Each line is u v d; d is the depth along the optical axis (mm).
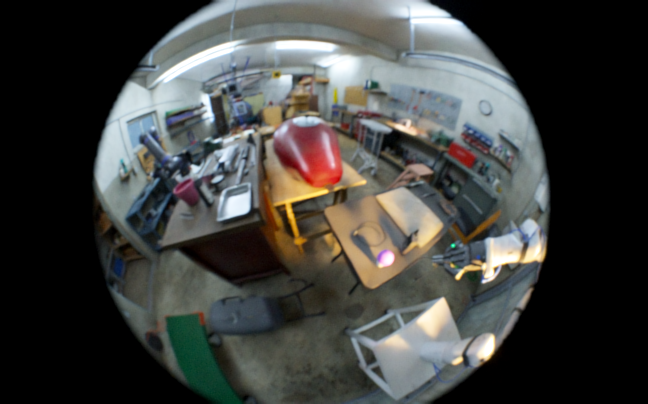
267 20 576
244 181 710
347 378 416
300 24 833
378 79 2436
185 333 347
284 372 454
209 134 3576
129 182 517
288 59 2811
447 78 960
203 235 434
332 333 755
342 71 3473
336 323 819
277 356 569
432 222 635
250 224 504
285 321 820
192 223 472
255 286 1025
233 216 475
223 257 681
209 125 3525
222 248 627
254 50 1602
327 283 1087
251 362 472
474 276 818
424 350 195
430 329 272
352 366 508
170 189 1253
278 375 420
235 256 718
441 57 370
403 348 246
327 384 376
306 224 1579
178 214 507
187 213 481
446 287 876
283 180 897
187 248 507
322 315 857
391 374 164
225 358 421
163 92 769
